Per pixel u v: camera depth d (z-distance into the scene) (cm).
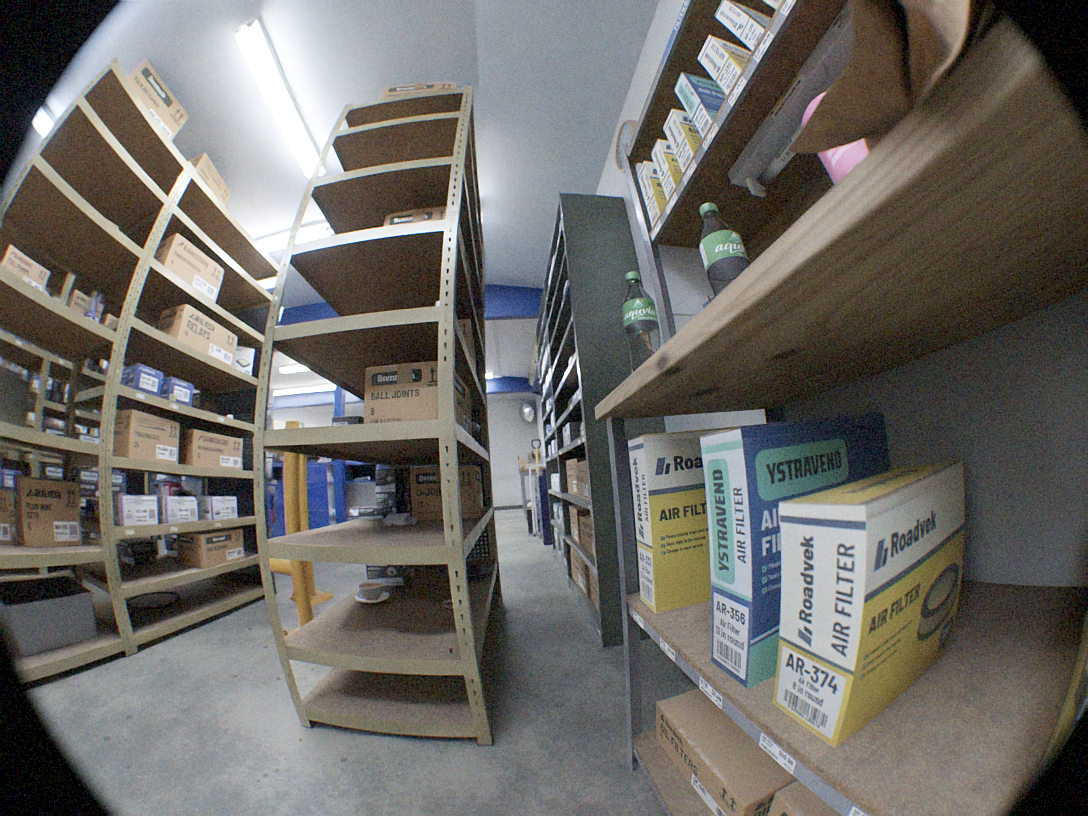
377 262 106.9
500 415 876.2
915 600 17.1
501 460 856.7
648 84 113.4
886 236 12.6
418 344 109.7
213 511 130.9
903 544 17.7
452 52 109.5
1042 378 15.1
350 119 107.8
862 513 17.8
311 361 109.0
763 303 22.4
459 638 74.0
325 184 95.1
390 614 101.6
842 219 13.2
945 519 18.9
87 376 98.1
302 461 189.2
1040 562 12.5
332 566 265.9
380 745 61.6
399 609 107.2
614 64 119.3
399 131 107.0
